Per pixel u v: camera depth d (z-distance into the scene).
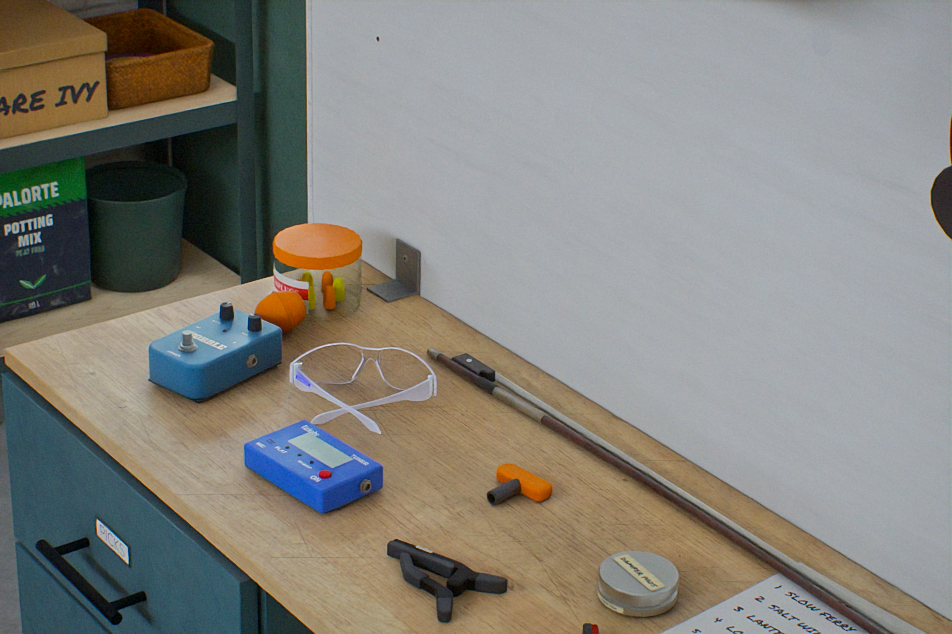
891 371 1.606
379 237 2.174
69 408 1.897
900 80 1.525
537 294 1.966
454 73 1.989
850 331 1.632
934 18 1.484
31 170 3.583
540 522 1.732
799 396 1.700
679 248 1.778
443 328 2.063
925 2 1.487
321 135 2.220
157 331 2.038
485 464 1.818
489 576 1.632
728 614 1.614
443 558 1.654
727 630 1.594
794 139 1.630
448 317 2.086
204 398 1.903
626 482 1.796
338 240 2.077
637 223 1.817
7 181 3.561
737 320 1.739
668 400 1.842
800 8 1.590
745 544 1.694
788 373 1.704
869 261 1.596
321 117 2.211
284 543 1.690
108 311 3.716
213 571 1.710
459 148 2.013
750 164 1.679
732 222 1.714
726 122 1.690
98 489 1.868
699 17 1.686
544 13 1.851
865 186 1.580
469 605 1.616
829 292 1.641
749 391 1.749
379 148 2.131
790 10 1.599
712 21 1.674
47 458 1.951
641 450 1.849
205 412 1.889
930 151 1.518
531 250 1.957
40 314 3.697
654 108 1.760
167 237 3.767
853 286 1.617
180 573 1.765
